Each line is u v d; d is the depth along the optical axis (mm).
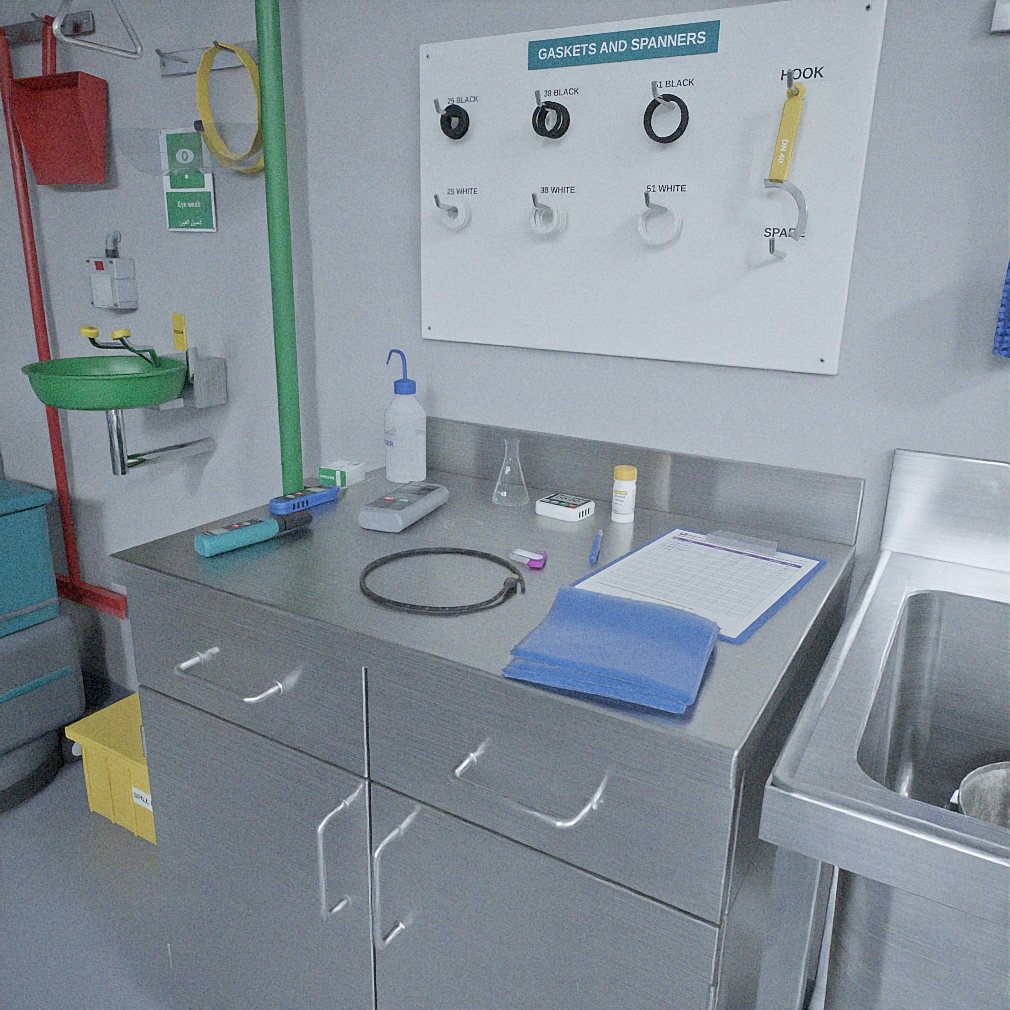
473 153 1366
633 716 742
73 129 1828
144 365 1771
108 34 1746
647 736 734
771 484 1233
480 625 915
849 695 789
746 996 991
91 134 1757
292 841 1070
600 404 1376
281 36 1524
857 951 707
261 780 1072
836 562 1132
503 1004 942
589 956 858
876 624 944
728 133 1160
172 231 1790
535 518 1287
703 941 781
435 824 928
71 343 2066
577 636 845
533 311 1380
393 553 1107
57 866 1790
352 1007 1090
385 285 1539
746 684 803
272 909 1130
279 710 1020
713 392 1275
